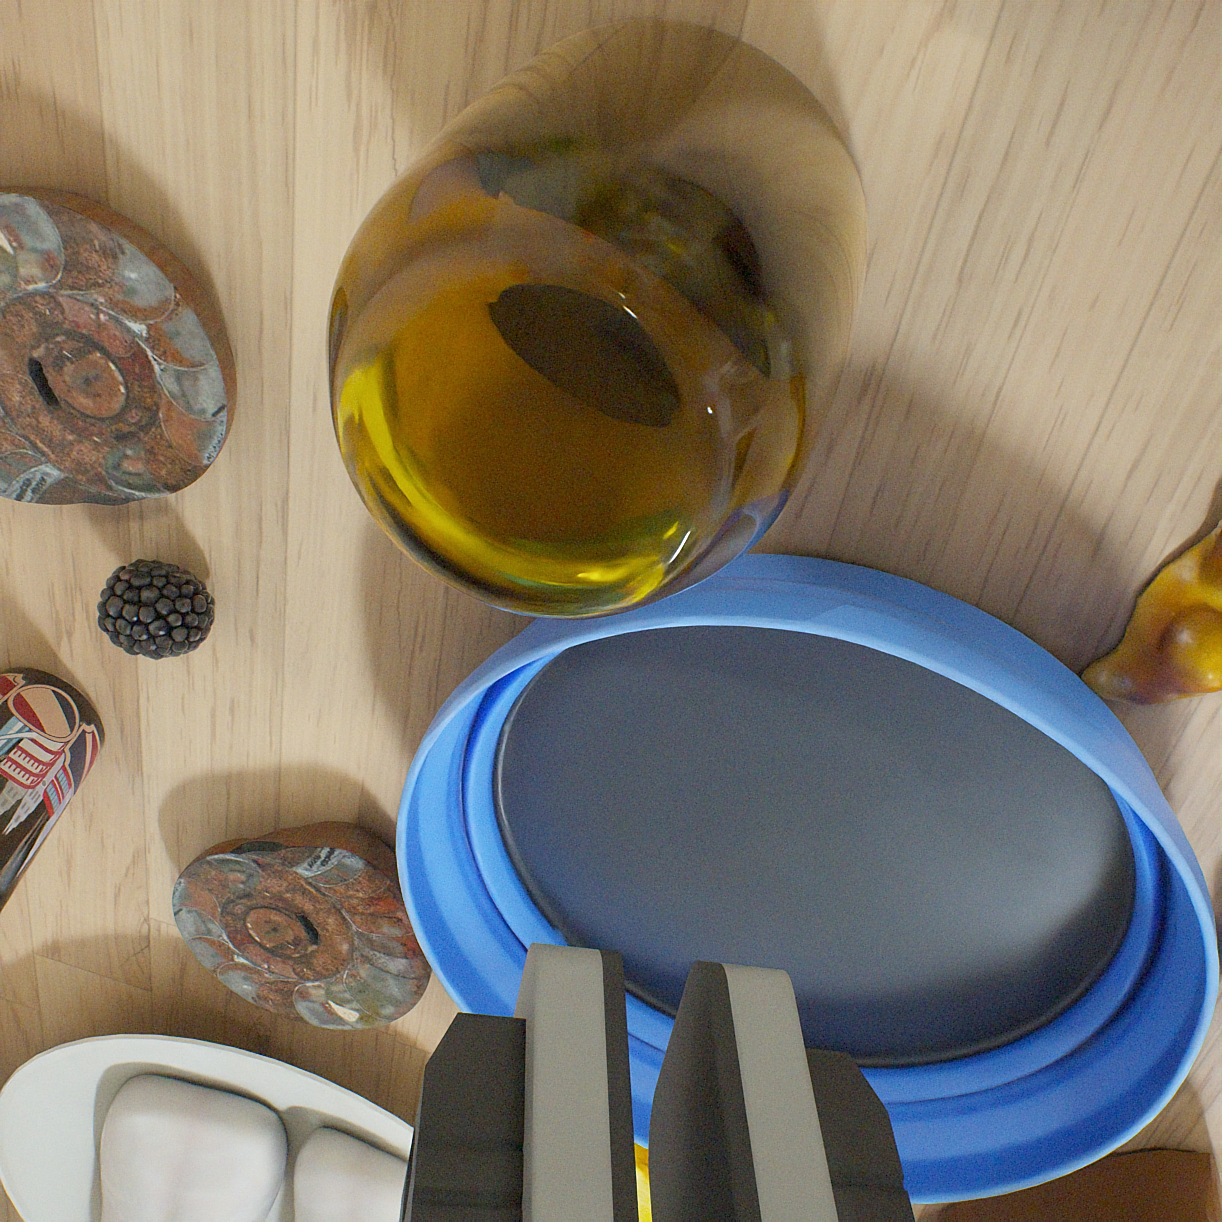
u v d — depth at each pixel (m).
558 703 0.344
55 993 0.480
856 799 0.333
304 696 0.371
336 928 0.400
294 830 0.393
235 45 0.275
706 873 0.360
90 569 0.365
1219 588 0.275
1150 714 0.305
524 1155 0.097
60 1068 0.472
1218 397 0.263
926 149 0.252
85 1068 0.471
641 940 0.384
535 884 0.385
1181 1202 0.363
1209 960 0.294
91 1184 0.522
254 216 0.295
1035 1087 0.361
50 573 0.369
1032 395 0.272
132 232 0.294
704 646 0.323
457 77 0.267
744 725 0.331
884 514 0.295
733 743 0.334
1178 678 0.289
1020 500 0.285
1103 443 0.274
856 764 0.328
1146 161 0.244
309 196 0.289
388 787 0.382
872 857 0.342
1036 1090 0.360
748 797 0.341
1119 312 0.259
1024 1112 0.360
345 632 0.354
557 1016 0.103
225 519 0.344
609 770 0.351
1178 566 0.282
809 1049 0.110
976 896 0.342
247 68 0.277
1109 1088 0.343
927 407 0.279
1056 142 0.246
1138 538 0.283
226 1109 0.461
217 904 0.408
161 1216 0.487
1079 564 0.290
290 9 0.268
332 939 0.403
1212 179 0.243
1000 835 0.330
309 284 0.300
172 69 0.282
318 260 0.297
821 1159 0.097
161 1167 0.470
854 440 0.287
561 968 0.107
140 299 0.298
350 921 0.397
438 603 0.341
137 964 0.459
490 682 0.304
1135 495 0.278
